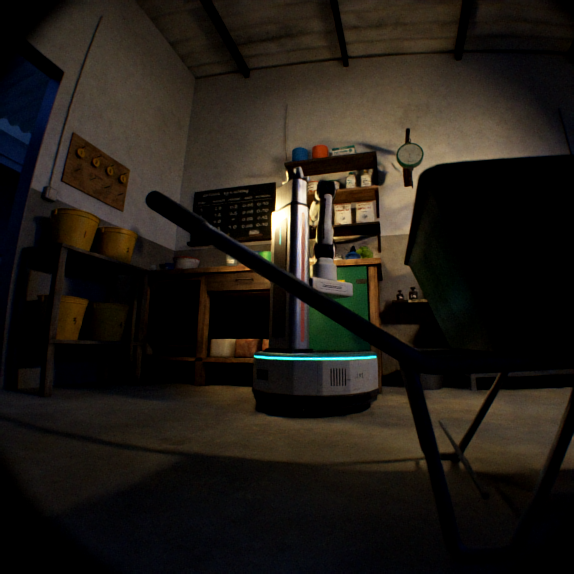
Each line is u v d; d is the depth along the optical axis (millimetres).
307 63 3332
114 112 2464
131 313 2611
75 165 2100
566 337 441
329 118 3122
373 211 2701
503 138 2687
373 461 828
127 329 2556
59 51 1910
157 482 664
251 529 501
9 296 1646
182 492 625
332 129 3089
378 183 2867
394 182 2834
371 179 2890
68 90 2025
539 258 437
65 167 2020
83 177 2168
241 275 2324
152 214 2919
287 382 1377
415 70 3021
